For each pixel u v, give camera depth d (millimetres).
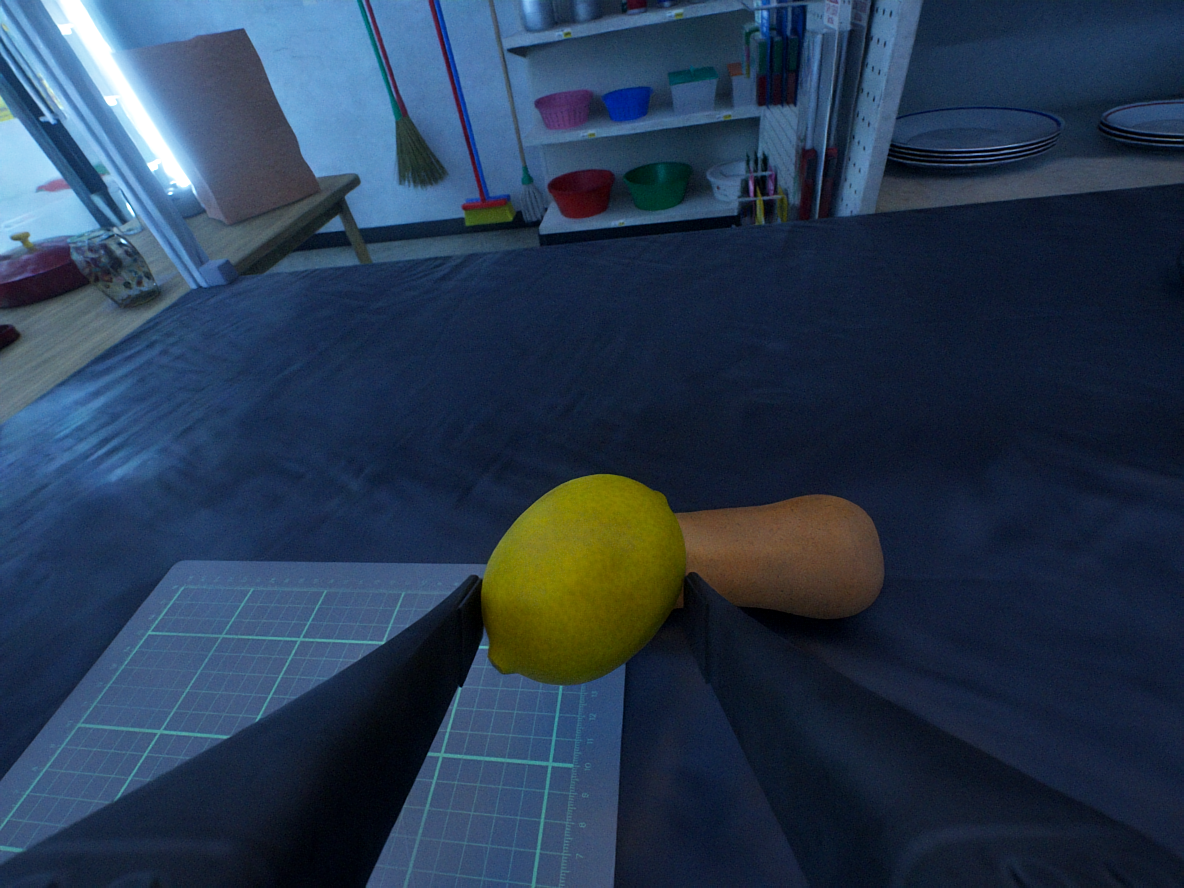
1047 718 210
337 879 66
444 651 117
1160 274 423
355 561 322
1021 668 225
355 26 2522
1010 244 493
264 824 56
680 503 319
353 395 462
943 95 874
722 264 548
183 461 426
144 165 634
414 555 319
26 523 395
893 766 64
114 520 383
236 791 60
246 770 64
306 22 2534
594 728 229
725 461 340
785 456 335
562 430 386
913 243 522
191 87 1147
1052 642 231
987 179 696
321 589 307
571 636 129
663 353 442
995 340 391
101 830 54
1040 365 364
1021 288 437
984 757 66
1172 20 780
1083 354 366
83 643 306
